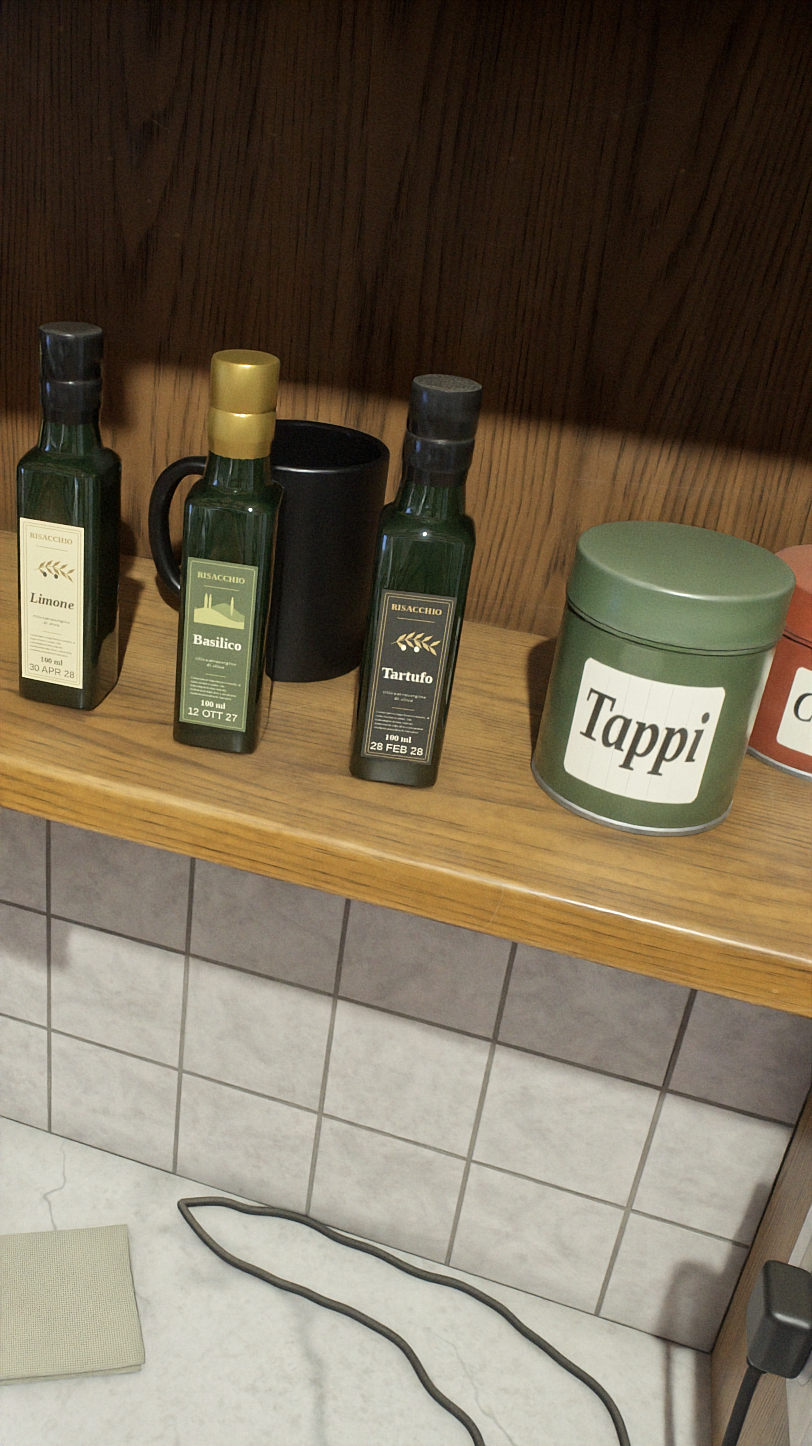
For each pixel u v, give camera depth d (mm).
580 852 464
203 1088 867
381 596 462
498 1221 827
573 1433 761
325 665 574
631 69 528
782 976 422
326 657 572
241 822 471
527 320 584
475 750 529
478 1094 788
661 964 436
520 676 597
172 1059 865
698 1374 802
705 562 463
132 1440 739
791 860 470
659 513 601
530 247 570
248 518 464
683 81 524
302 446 600
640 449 591
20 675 537
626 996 721
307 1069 827
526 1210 815
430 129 564
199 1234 864
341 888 468
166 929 817
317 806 480
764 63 512
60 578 508
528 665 609
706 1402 785
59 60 606
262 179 597
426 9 544
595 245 561
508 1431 759
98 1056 889
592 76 534
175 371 653
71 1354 774
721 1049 715
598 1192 788
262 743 521
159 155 609
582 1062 751
